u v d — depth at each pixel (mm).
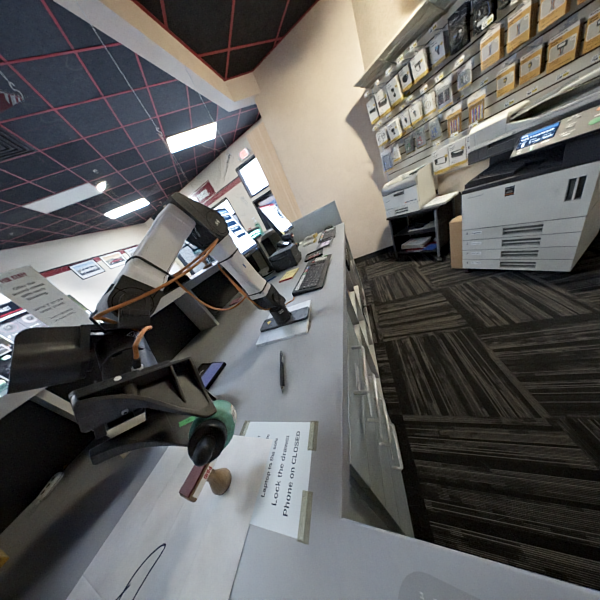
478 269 1729
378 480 404
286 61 2052
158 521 294
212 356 697
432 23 1428
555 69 1187
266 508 246
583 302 1099
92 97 2332
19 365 178
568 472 666
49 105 2179
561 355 944
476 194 1379
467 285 1626
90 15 1006
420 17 1367
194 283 887
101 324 234
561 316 1091
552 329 1057
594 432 710
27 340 190
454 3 1322
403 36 1477
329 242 1386
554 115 1016
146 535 285
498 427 835
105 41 1916
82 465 505
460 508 705
